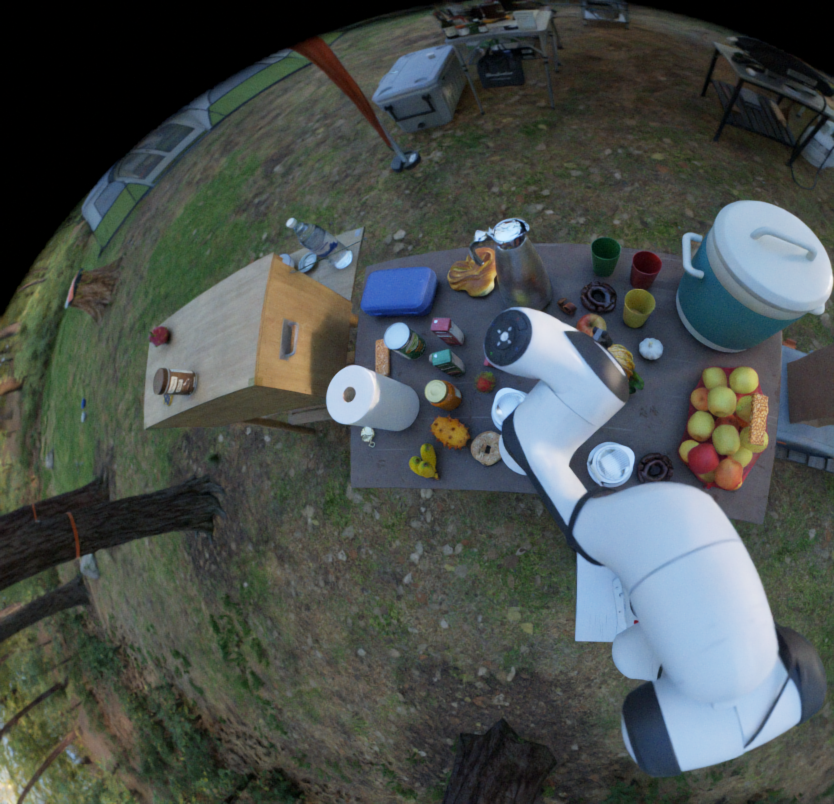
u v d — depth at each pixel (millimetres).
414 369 788
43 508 1208
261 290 504
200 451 1847
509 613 1960
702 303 521
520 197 1093
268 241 1197
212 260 1214
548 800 2545
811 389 823
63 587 2638
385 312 691
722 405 611
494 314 714
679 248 1121
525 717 2224
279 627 2292
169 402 626
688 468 797
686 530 226
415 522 1842
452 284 670
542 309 697
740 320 484
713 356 680
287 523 1956
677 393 733
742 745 246
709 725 252
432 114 701
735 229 320
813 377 797
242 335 553
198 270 1235
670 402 744
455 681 2193
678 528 228
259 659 2450
